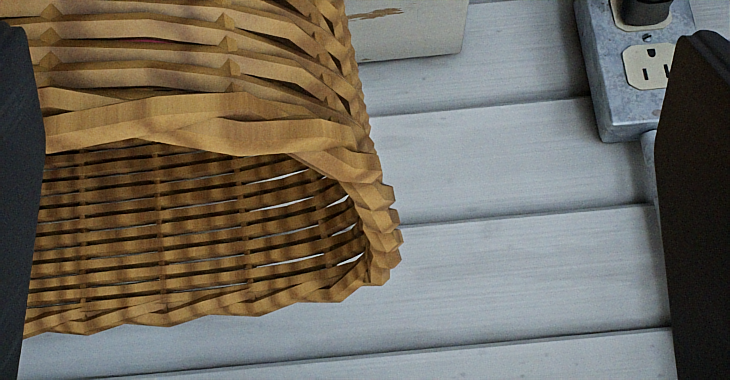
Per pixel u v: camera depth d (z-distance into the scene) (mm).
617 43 509
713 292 62
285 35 236
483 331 499
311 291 404
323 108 238
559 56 558
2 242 64
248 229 424
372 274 365
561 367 484
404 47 535
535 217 515
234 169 436
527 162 532
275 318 504
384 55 543
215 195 433
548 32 562
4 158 65
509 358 486
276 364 491
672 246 70
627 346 486
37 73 205
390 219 289
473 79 556
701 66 65
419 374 486
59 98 200
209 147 208
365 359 489
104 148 451
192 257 427
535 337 498
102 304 424
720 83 61
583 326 498
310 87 236
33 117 70
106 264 431
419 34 520
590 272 505
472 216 526
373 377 486
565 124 538
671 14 514
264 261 418
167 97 202
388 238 311
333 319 503
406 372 486
